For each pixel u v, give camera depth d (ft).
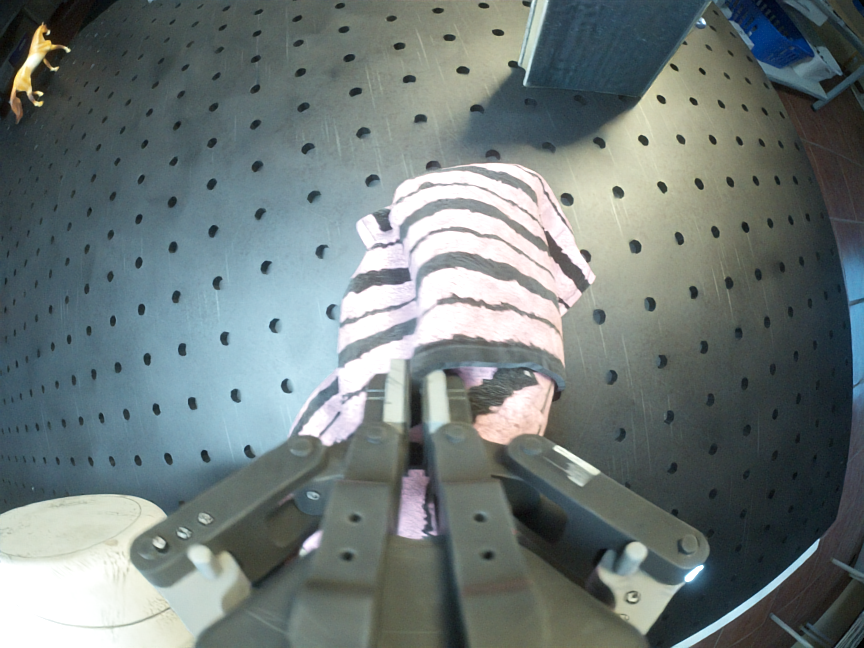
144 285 1.053
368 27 1.068
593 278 0.949
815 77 2.522
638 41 0.724
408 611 0.178
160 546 0.183
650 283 0.970
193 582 0.189
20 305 1.109
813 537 0.835
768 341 0.932
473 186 0.685
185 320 1.035
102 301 1.063
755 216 0.958
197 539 0.202
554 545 0.274
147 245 1.061
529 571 0.200
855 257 3.181
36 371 1.077
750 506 0.896
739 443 0.919
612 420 0.954
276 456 0.288
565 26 0.723
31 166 1.184
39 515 0.368
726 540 0.894
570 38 0.769
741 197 0.965
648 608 0.173
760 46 2.519
